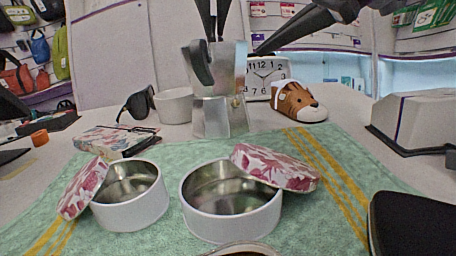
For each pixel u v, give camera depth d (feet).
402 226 0.310
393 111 0.705
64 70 4.519
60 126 1.514
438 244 0.284
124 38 4.108
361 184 0.565
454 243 0.287
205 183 0.682
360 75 5.110
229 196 0.613
